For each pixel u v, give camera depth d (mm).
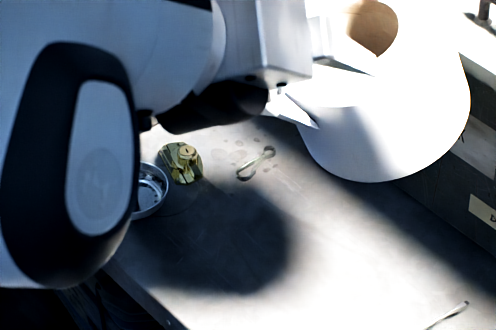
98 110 549
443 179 1227
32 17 535
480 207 1199
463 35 1120
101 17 570
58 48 542
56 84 534
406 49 981
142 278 1237
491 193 1176
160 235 1280
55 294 2084
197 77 643
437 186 1241
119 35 587
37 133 528
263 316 1195
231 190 1325
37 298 2096
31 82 532
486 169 1164
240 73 663
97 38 571
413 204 1300
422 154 1024
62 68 537
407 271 1231
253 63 658
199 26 632
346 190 1319
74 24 556
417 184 1268
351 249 1256
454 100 1021
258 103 694
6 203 525
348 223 1283
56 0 545
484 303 1197
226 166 1353
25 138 527
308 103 984
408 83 964
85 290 1894
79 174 539
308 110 994
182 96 647
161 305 1213
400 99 971
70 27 554
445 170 1218
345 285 1221
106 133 553
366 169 1032
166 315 1215
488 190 1177
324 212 1296
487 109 1121
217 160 1361
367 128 989
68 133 530
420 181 1261
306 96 988
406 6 1010
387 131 993
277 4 675
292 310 1200
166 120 703
